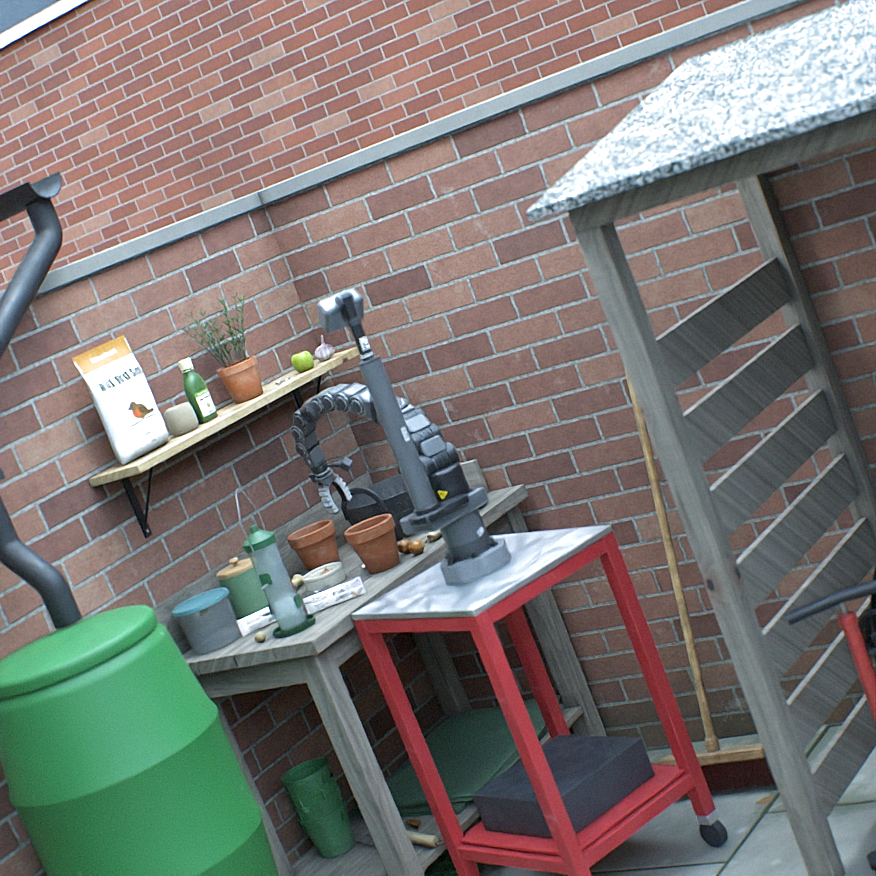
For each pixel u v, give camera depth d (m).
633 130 3.781
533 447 4.888
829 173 4.177
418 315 4.936
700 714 4.903
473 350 4.881
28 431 4.239
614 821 4.056
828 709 3.985
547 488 4.910
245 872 3.795
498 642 3.877
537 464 4.900
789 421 4.116
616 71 4.373
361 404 4.231
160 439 4.408
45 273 4.211
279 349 5.020
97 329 4.484
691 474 3.654
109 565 4.357
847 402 4.356
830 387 4.288
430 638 5.176
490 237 4.729
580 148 4.499
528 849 4.090
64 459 4.312
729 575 3.696
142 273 4.650
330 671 4.179
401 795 4.716
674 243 4.454
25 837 3.982
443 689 5.215
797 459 4.109
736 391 3.935
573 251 4.613
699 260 4.434
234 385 4.697
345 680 4.956
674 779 4.178
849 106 3.127
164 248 4.734
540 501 4.938
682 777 4.186
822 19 3.935
